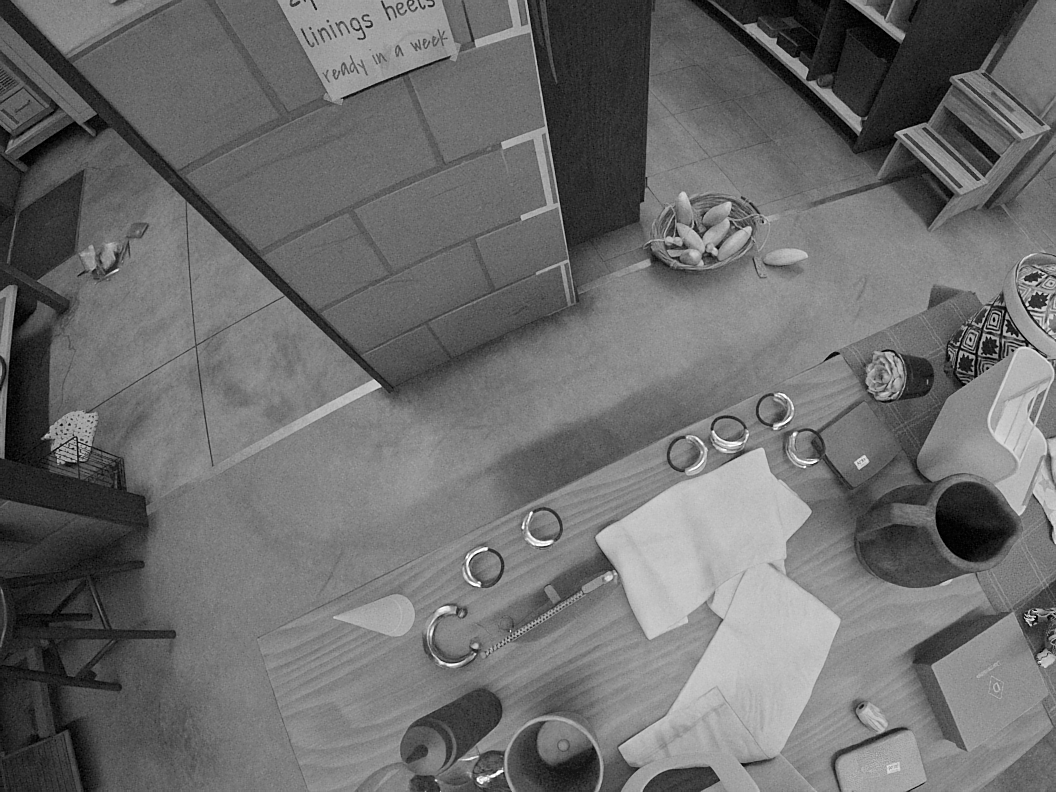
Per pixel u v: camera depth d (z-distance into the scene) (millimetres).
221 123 597
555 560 598
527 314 1502
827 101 1780
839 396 662
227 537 1354
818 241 1665
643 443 1443
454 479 1411
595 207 1516
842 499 621
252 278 1629
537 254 1273
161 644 1256
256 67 558
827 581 592
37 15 347
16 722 1157
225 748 1180
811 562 599
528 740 507
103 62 435
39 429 1459
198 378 1510
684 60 1980
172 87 514
